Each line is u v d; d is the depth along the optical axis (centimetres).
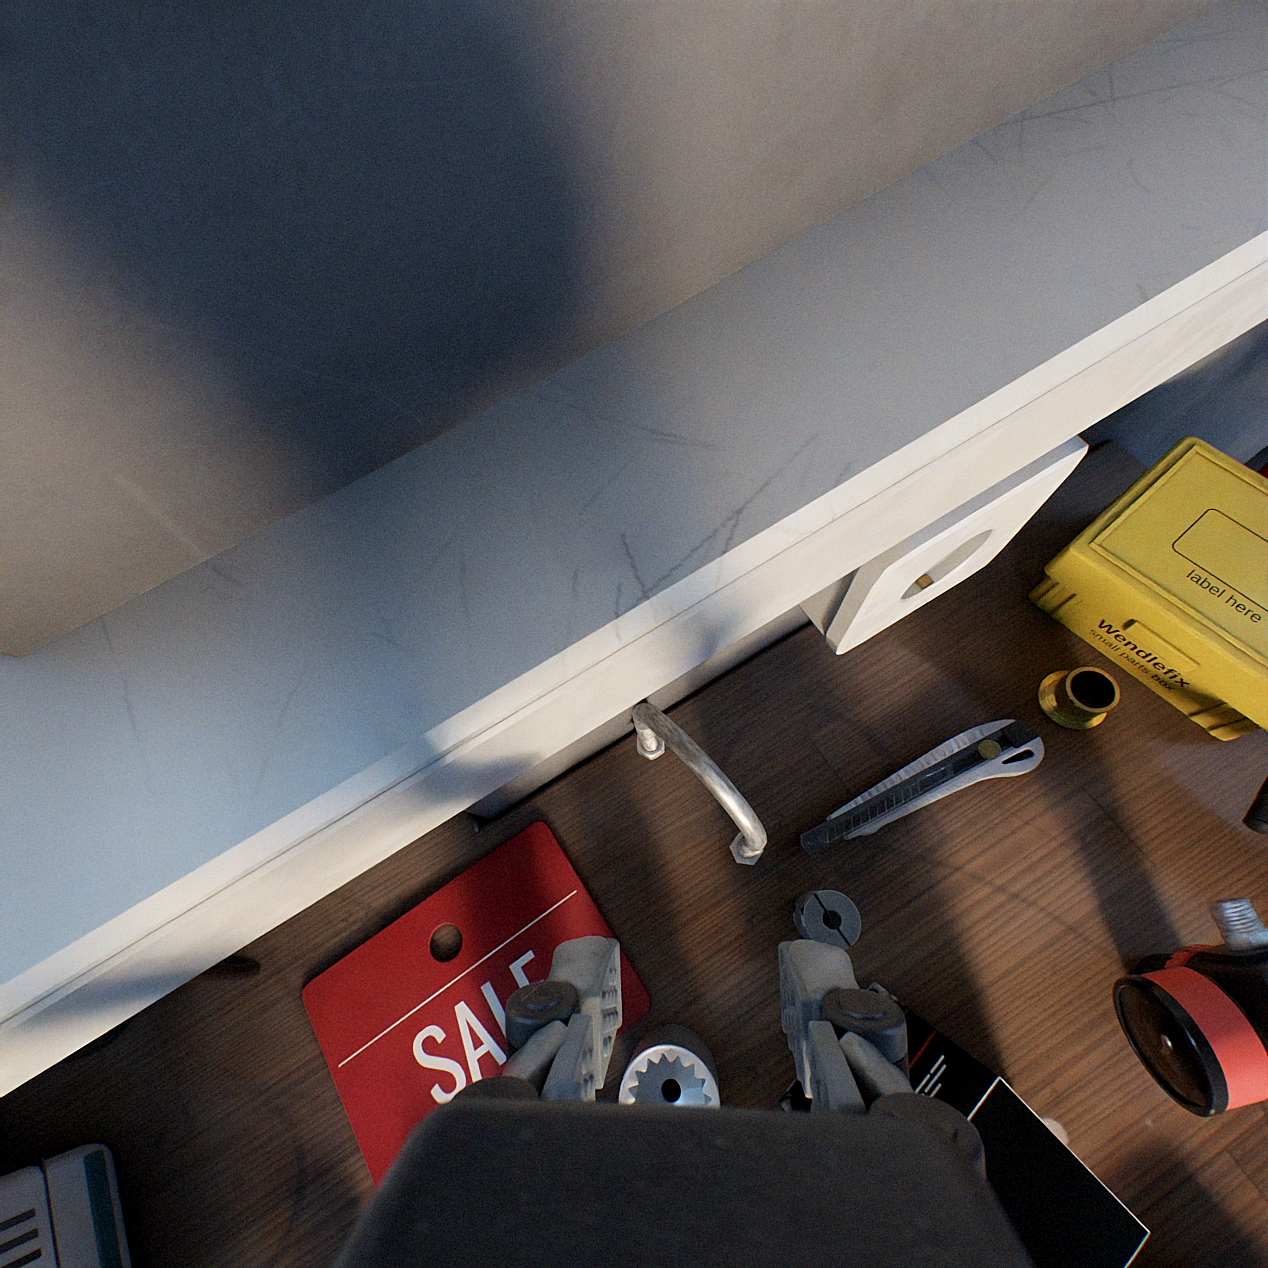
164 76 6.8
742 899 33.3
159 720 10.8
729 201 11.6
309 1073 32.6
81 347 8.3
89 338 8.2
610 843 35.0
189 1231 30.8
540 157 9.3
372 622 11.0
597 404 12.2
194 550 11.6
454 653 10.7
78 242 7.4
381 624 11.0
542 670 10.5
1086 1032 30.0
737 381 12.1
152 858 10.0
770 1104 30.2
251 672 10.9
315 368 10.0
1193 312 12.2
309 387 10.2
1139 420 41.6
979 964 31.3
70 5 6.0
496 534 11.4
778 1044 30.9
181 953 11.2
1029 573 38.0
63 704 11.1
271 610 11.3
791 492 11.1
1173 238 12.2
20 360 8.0
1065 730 34.7
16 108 6.4
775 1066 30.7
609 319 12.3
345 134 7.9
